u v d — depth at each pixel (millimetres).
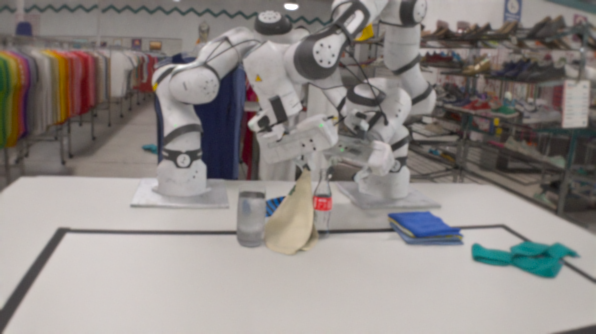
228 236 1097
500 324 755
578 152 6083
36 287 758
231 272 909
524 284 916
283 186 1579
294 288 863
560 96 7929
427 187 1704
